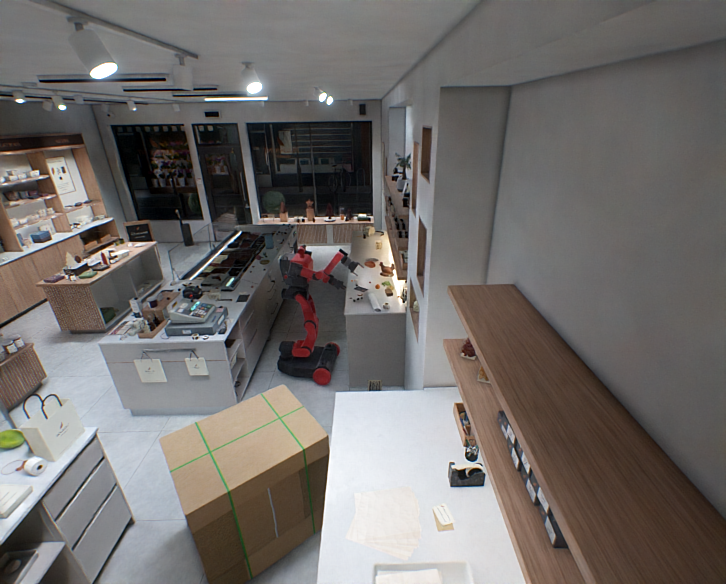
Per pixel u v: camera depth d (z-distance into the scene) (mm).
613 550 733
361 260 5118
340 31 1612
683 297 882
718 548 733
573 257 1348
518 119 1802
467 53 1376
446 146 1999
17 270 5673
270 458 2264
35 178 6157
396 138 5823
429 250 2297
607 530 768
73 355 4791
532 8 845
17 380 3906
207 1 1173
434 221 2174
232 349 3769
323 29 1570
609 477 880
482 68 1207
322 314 5691
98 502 2415
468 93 1892
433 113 2071
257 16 1354
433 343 2540
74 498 2226
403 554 1674
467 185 2089
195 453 2306
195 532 2035
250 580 2425
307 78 3506
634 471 894
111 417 3778
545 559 1016
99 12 1273
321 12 1316
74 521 2217
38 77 2947
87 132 7706
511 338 1433
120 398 3676
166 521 2790
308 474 2442
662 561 714
